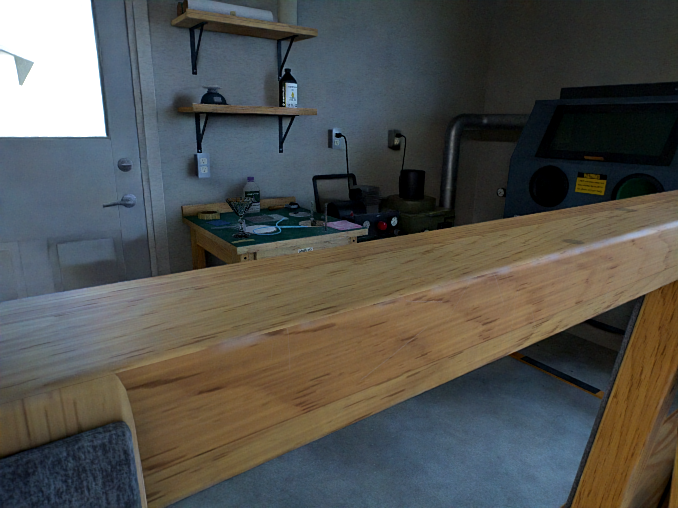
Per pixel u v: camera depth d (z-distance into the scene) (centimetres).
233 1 210.0
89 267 201.4
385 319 13.6
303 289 14.1
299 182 252.7
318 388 12.7
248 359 11.1
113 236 204.8
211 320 11.8
